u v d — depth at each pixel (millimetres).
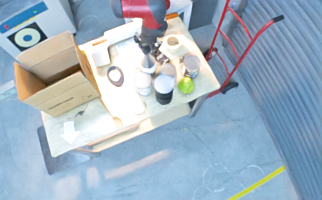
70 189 1810
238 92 2140
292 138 1658
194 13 2107
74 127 1132
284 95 1602
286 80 1507
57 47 986
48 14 1846
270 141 1965
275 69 1598
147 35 824
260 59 1747
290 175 1809
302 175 1641
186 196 1805
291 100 1529
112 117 1139
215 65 2243
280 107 1707
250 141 1969
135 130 1811
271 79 1709
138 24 1257
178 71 1245
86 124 1139
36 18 1805
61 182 1829
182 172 1880
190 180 1854
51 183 1821
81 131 1125
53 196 1778
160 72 1113
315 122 1318
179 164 1905
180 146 1961
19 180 1812
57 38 936
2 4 1639
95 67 1256
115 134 1752
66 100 1037
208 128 2017
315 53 1121
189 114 2034
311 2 982
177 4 1510
